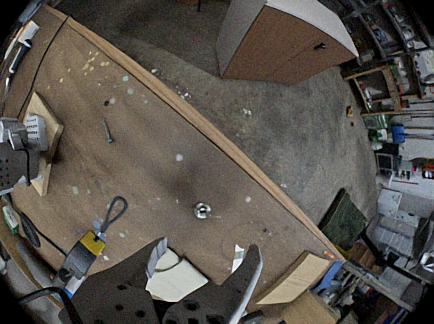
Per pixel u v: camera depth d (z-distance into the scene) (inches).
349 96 58.96
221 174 6.80
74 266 3.04
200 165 6.53
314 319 6.60
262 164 47.51
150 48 34.62
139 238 6.17
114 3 24.10
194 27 36.69
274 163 48.60
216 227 7.05
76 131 4.83
